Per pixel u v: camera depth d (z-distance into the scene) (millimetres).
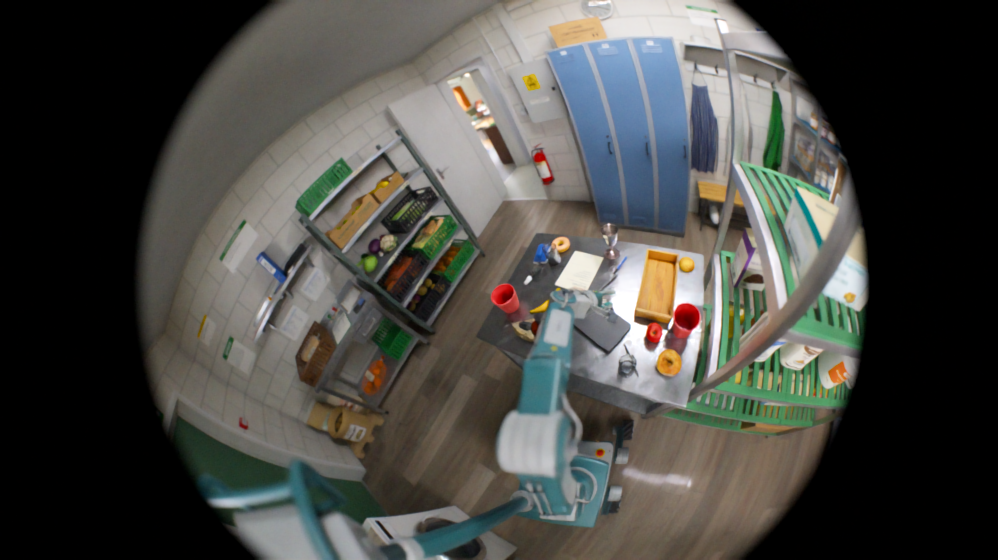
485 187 3026
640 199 1722
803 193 110
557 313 496
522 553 779
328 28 327
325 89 993
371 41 742
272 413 1209
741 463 522
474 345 2068
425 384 2015
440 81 2047
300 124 1146
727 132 921
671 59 615
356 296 1801
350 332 1570
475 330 2166
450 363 2052
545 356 359
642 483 857
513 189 3507
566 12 820
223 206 775
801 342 124
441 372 2030
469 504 1166
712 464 669
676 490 701
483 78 2629
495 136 3836
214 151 322
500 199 3333
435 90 2005
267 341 1303
